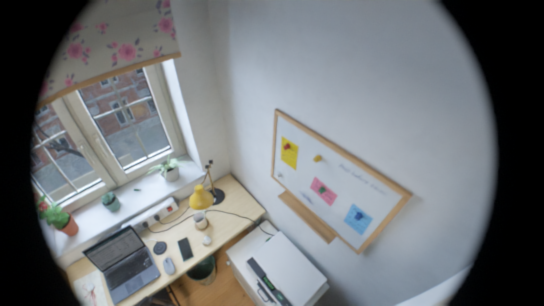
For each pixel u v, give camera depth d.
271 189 1.274
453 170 0.440
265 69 0.817
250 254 1.335
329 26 0.530
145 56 0.824
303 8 0.562
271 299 1.098
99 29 0.652
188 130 1.305
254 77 0.897
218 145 1.478
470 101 0.355
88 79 0.717
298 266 1.147
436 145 0.452
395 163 0.562
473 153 0.388
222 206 1.473
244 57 0.886
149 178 1.471
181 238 1.293
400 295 0.766
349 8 0.466
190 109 1.171
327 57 0.582
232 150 1.492
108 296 1.004
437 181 0.484
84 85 0.716
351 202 0.754
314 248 1.180
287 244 1.240
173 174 1.395
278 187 1.188
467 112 0.369
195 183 1.534
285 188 1.089
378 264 0.800
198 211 1.440
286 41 0.669
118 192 1.371
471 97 0.350
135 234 1.151
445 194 0.478
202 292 1.690
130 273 1.099
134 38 0.756
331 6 0.498
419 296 0.352
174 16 0.847
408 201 0.577
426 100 0.429
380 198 0.640
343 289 1.128
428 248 0.579
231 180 1.646
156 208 1.329
